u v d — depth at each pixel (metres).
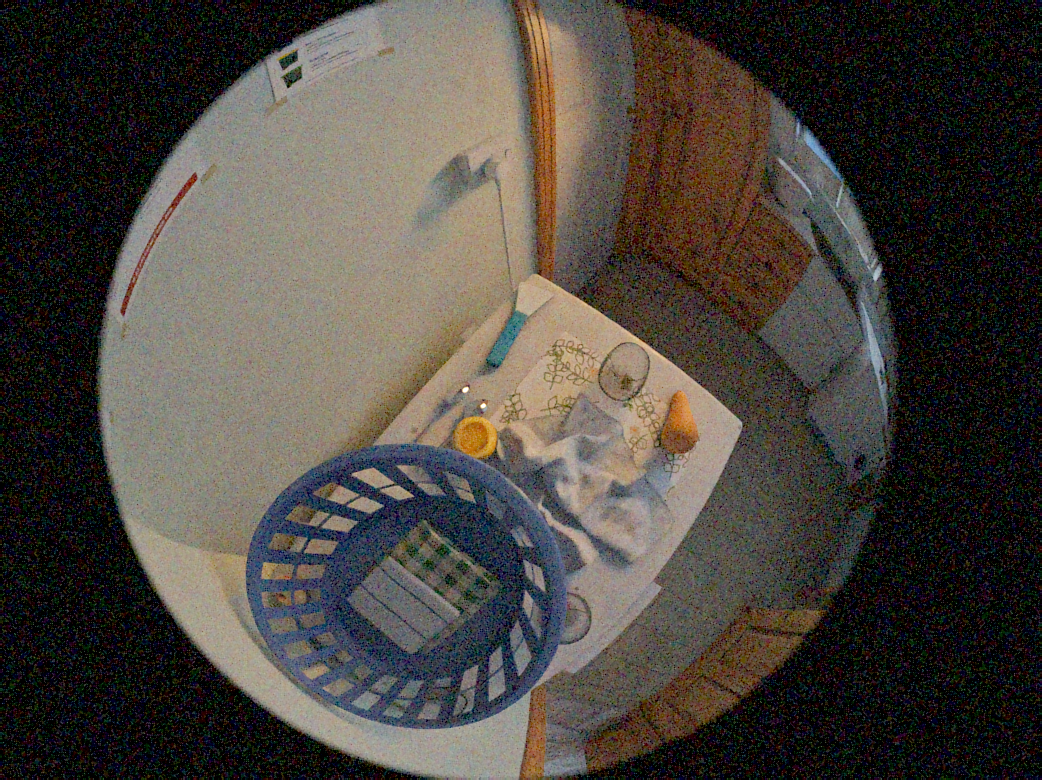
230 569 0.403
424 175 0.410
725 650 0.663
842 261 0.611
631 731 0.462
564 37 0.331
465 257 0.629
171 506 0.245
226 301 0.272
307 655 0.291
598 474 0.509
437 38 0.185
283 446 0.503
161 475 0.220
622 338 0.611
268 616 0.283
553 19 0.231
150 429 0.189
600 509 0.492
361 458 0.339
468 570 0.452
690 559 1.115
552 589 0.272
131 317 0.095
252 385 0.379
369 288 0.481
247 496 0.462
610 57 0.471
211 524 0.374
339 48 0.101
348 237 0.385
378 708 0.226
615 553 0.472
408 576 0.446
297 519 0.656
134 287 0.081
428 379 0.816
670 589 1.076
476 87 0.327
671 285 1.630
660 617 1.025
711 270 1.345
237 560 0.460
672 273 1.656
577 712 0.813
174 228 0.124
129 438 0.118
